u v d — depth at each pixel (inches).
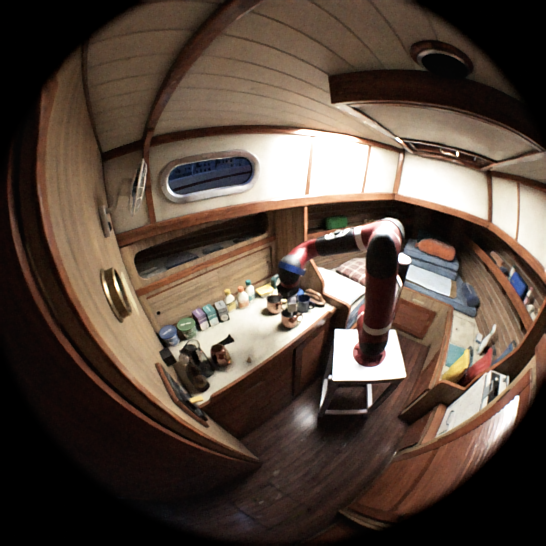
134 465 4.65
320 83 14.63
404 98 9.20
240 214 36.66
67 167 4.67
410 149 36.12
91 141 9.98
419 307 61.87
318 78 13.45
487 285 41.16
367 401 44.39
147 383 8.66
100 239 12.67
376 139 39.13
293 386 47.88
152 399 6.77
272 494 20.72
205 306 42.20
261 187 36.80
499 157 10.43
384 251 18.97
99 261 10.44
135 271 30.47
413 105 9.53
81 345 3.94
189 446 8.42
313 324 39.94
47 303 2.71
